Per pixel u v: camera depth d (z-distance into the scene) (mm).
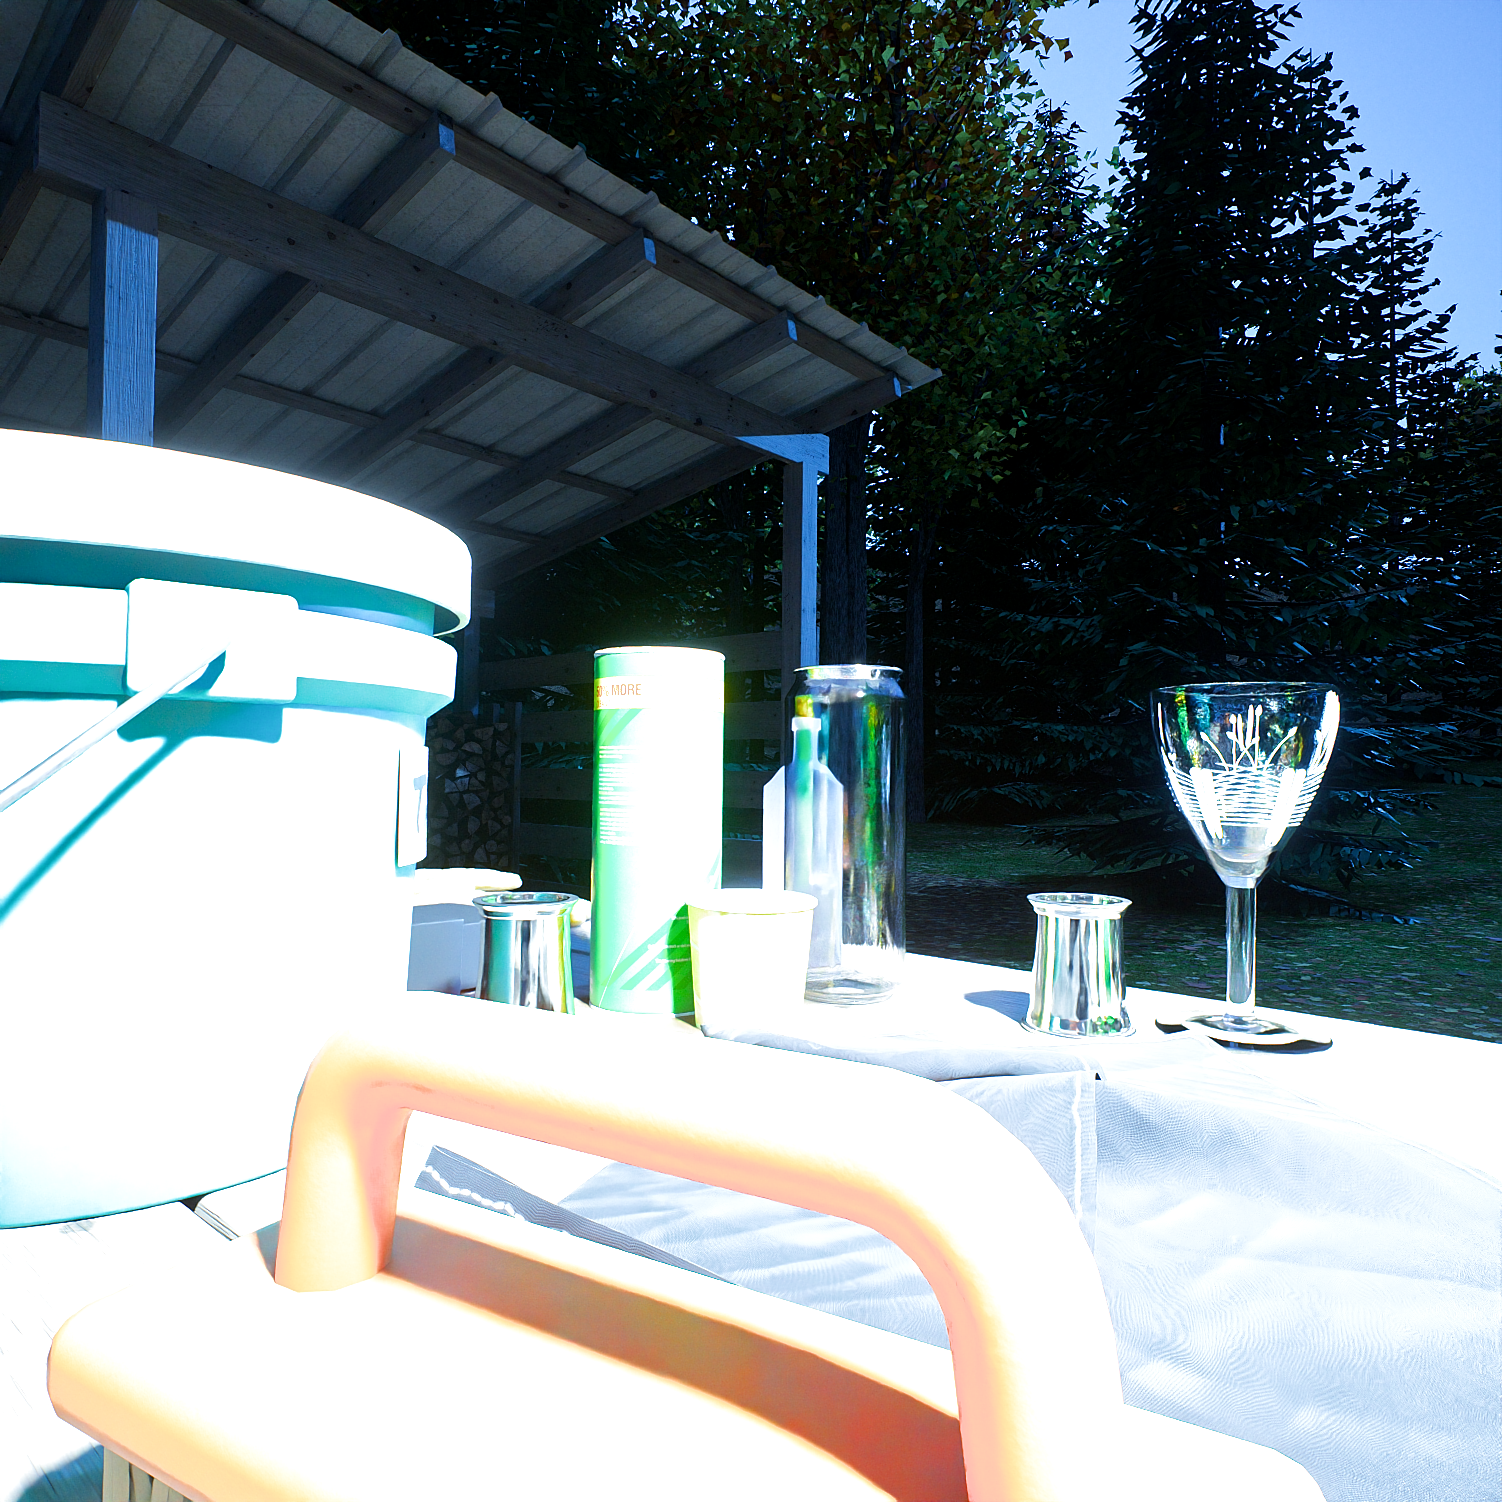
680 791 470
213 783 267
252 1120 278
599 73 8839
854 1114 104
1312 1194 265
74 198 2187
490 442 3600
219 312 2668
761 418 3309
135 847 256
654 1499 104
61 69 1805
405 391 3198
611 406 3431
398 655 305
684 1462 109
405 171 2114
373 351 2934
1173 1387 185
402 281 2319
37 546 245
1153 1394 183
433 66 1962
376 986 319
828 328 3082
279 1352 129
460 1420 116
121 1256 236
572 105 7322
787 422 3415
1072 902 460
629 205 2425
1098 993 436
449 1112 133
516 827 4601
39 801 247
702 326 2993
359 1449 111
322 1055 145
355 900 306
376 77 1973
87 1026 253
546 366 2651
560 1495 104
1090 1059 343
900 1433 114
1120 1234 246
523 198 2385
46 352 2763
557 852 4428
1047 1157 271
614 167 8645
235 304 2642
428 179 2114
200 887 265
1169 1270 229
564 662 4427
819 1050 336
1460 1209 259
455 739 4377
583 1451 111
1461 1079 386
